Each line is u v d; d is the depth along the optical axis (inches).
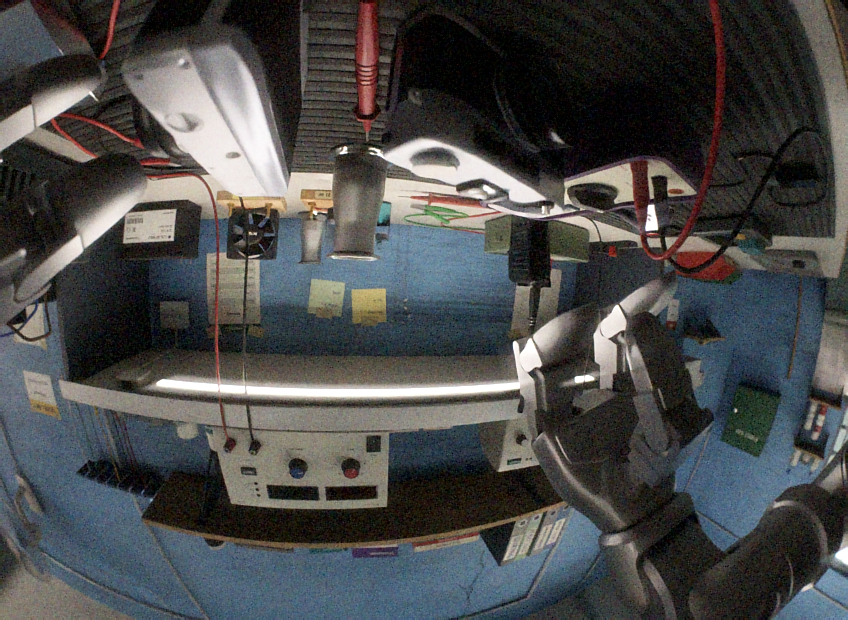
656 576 2.88
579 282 29.60
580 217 15.94
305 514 22.28
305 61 3.93
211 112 2.05
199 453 23.61
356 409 14.36
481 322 28.42
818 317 22.79
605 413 5.41
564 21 2.79
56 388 17.67
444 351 27.96
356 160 9.18
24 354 15.36
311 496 14.95
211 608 25.95
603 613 38.48
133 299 17.96
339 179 9.41
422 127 3.30
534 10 2.73
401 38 3.52
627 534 3.84
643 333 3.87
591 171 5.55
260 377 18.30
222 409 12.63
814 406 20.44
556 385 5.36
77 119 3.34
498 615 40.51
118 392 11.02
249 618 27.74
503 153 4.08
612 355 5.87
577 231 18.15
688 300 37.93
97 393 10.58
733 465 41.59
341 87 5.54
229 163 3.40
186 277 21.46
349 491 15.44
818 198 2.76
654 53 2.65
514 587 38.89
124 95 3.55
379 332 26.27
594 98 4.74
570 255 18.22
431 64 3.13
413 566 31.89
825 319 19.90
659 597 2.52
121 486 17.91
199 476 23.59
